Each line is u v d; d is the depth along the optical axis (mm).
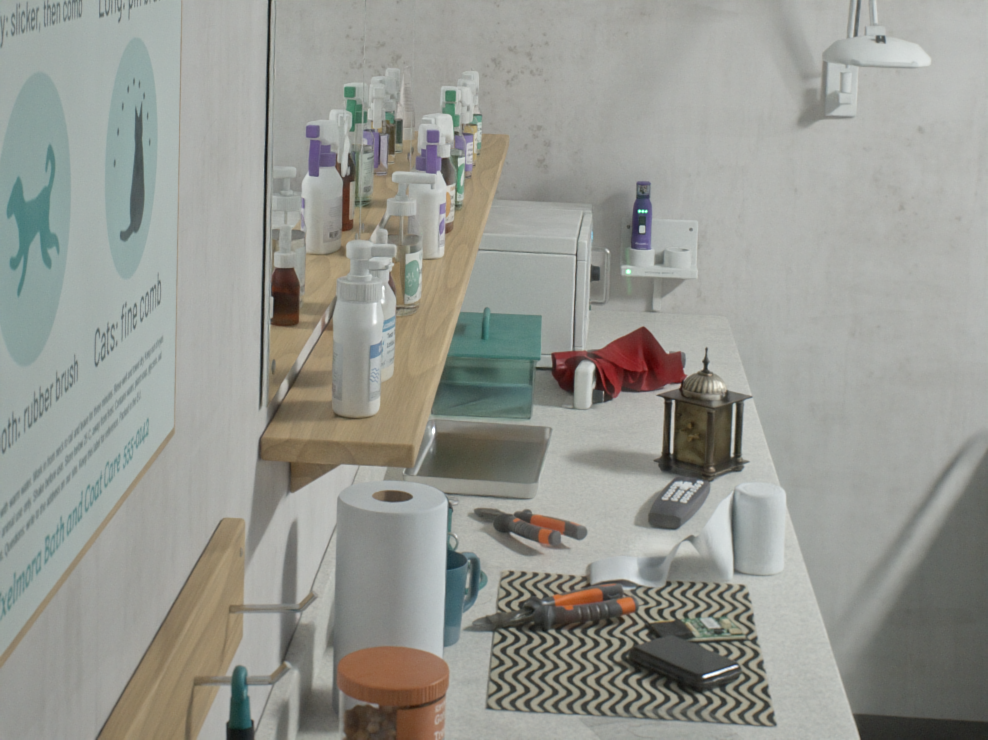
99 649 1234
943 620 4097
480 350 3241
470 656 2257
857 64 3428
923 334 4044
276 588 1989
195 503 1536
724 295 4068
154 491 1381
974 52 3981
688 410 2969
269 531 1928
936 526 4080
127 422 1245
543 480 2922
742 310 4068
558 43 4046
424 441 3059
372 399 1908
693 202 4055
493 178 3437
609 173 4063
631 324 3961
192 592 1479
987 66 3981
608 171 4063
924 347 4046
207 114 1526
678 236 4052
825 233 4040
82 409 1128
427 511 2048
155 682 1316
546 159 4071
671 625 2349
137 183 1247
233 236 1662
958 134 3999
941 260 4026
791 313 4061
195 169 1486
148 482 1360
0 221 953
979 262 4020
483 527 2704
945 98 3994
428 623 2063
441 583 2077
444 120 2879
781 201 4040
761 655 2281
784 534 2567
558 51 4047
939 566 4087
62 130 1062
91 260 1136
